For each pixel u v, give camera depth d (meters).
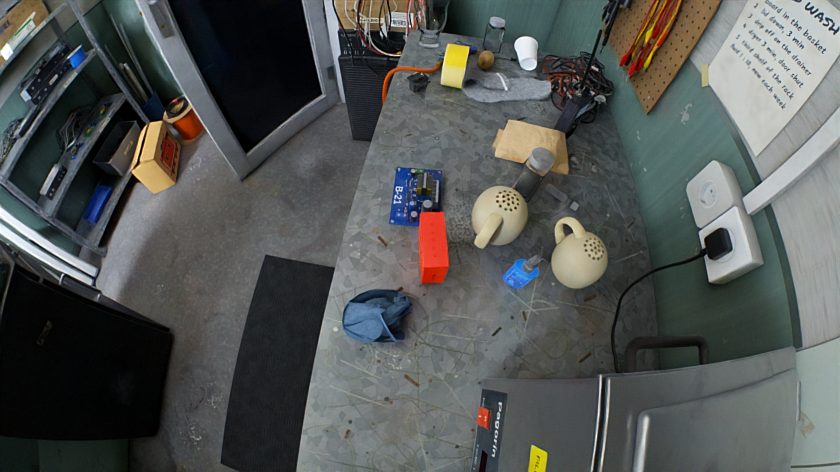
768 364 0.121
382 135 0.607
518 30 1.242
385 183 0.553
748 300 0.252
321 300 1.268
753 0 0.181
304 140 1.678
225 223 1.412
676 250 0.434
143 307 1.158
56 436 0.314
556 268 0.449
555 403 0.177
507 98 0.672
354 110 1.469
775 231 0.218
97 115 1.131
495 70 0.739
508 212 0.431
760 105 0.231
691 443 0.098
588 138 0.645
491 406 0.312
